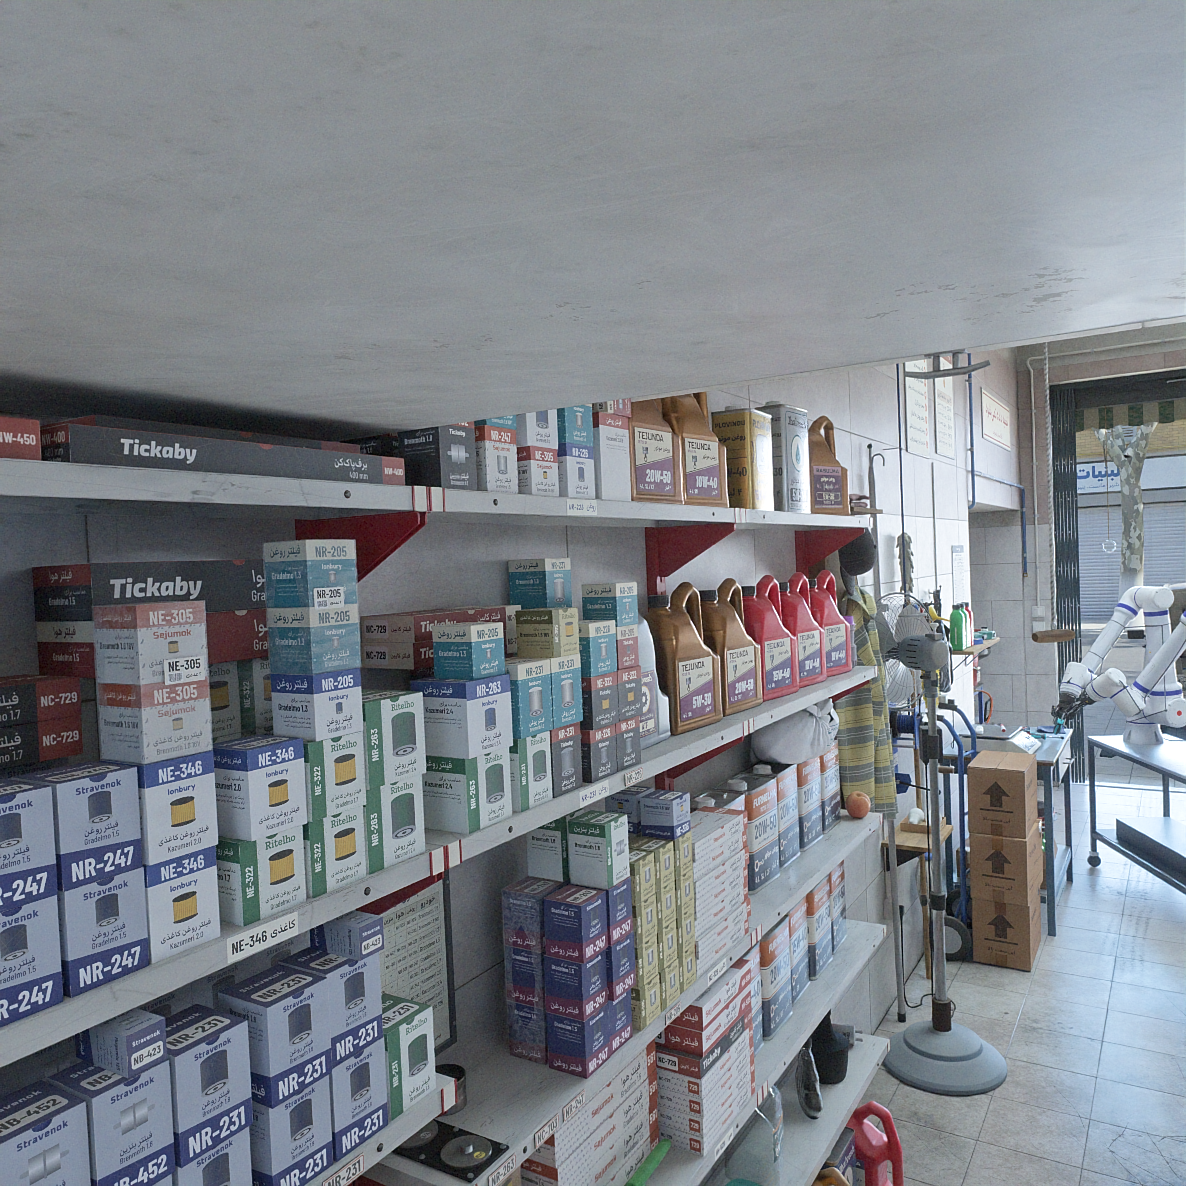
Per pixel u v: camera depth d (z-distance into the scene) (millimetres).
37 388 903
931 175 481
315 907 1058
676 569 2177
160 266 569
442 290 642
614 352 853
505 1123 1421
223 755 1004
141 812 897
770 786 2428
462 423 1302
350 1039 1106
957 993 3995
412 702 1194
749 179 476
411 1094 1192
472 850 1292
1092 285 699
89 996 840
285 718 1087
